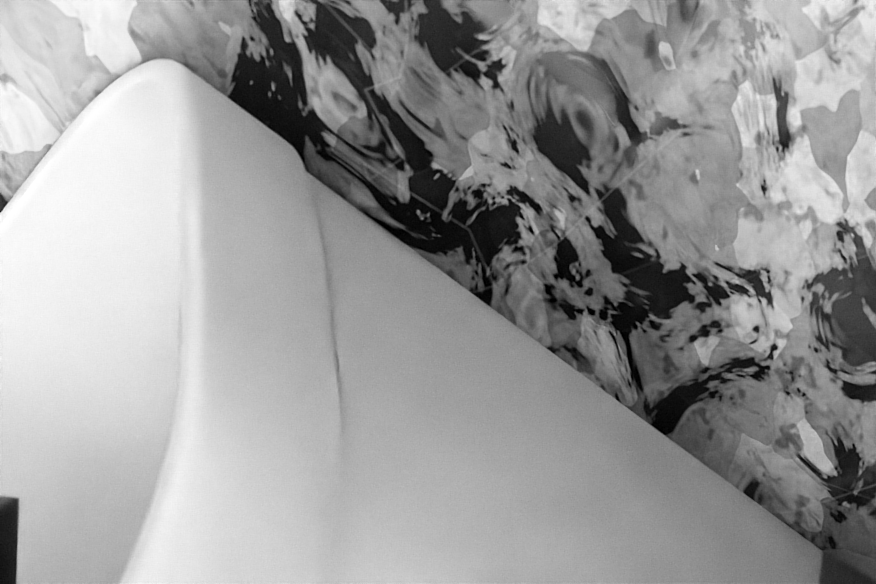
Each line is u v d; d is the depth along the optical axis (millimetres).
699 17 140
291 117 142
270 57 140
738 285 153
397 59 140
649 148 145
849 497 165
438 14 138
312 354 106
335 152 144
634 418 138
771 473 163
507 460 116
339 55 140
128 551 160
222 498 94
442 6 138
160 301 148
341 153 144
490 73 141
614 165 146
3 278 146
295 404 101
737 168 147
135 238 144
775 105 144
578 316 153
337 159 144
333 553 99
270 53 139
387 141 144
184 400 95
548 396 128
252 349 101
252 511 95
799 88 143
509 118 143
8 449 154
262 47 139
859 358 157
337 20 138
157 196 142
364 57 140
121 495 157
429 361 118
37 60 139
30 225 143
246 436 96
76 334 149
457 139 144
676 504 130
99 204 143
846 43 142
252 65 140
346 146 144
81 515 158
